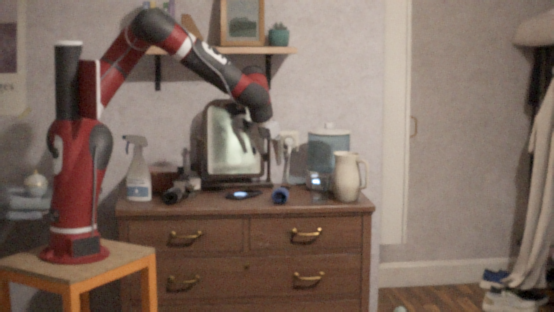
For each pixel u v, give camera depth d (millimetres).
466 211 4894
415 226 4870
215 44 3278
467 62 4763
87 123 2403
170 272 2930
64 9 3189
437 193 4857
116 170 3305
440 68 4750
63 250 2340
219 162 3243
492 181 4886
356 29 3333
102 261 2357
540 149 4255
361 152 3409
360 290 3028
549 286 4790
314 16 3306
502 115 4834
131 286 2921
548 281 4793
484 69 4781
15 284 3324
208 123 3230
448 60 4748
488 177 4879
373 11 3330
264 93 2670
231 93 2636
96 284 2278
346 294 3019
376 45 3352
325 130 3178
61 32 3201
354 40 3339
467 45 4748
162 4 3231
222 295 2963
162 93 3282
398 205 3471
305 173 3395
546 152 4257
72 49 2293
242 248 2947
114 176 3308
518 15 4758
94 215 2382
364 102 3380
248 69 2776
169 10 3099
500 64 4788
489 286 4810
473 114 4812
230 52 3101
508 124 4846
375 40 3348
